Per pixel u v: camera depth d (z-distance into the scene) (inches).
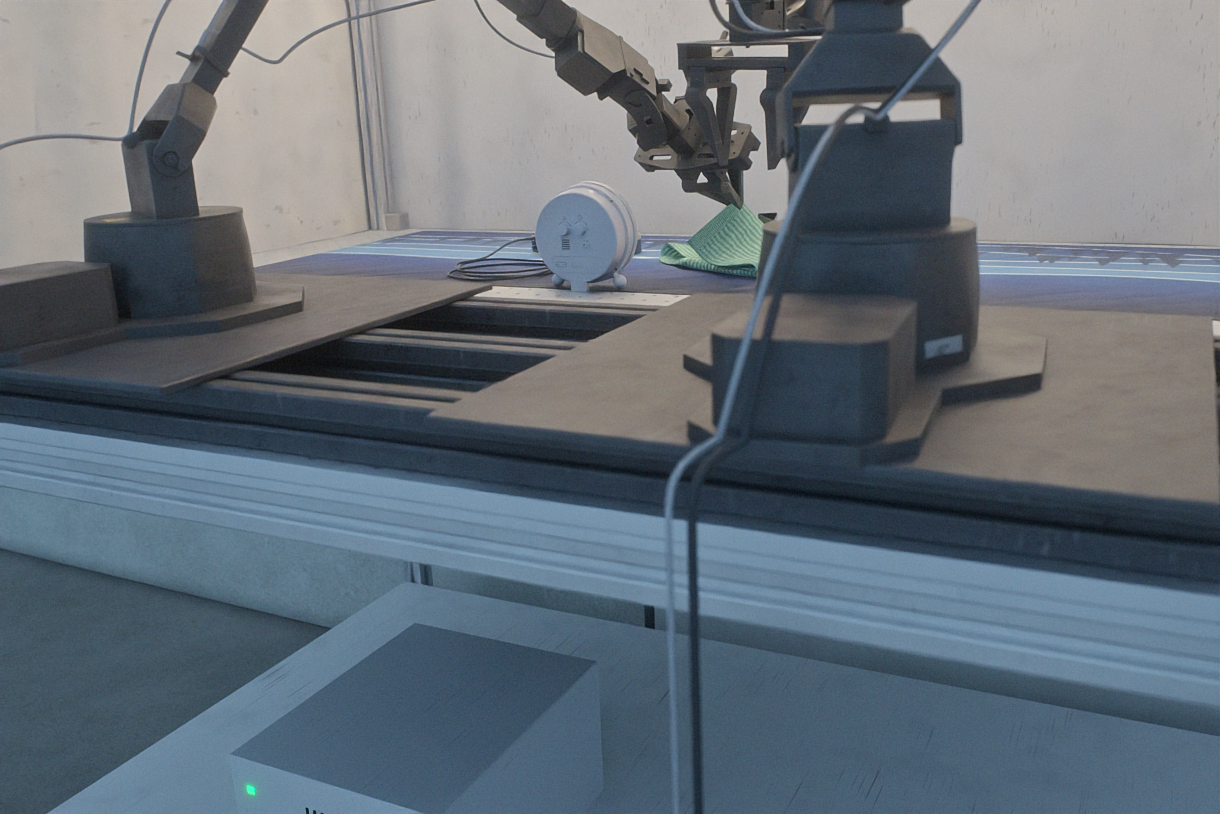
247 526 28.74
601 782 54.74
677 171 49.00
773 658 67.01
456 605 75.76
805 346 19.56
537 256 58.67
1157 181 53.73
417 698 50.49
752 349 19.95
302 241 68.52
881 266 23.70
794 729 59.56
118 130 55.78
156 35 57.75
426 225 73.57
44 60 52.17
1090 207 55.24
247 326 34.10
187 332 33.26
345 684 51.96
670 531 19.13
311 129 68.20
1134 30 52.38
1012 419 21.77
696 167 47.06
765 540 21.61
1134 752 56.18
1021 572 19.51
